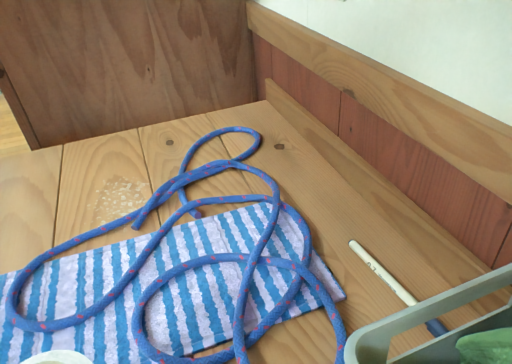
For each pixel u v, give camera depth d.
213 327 0.351
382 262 0.406
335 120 0.537
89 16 0.654
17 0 0.607
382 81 0.397
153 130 0.689
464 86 0.322
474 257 0.346
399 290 0.365
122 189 0.546
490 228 0.326
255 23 0.713
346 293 0.377
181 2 0.693
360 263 0.407
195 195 0.523
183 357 0.333
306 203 0.494
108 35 0.680
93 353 0.338
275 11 0.655
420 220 0.397
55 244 0.462
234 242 0.439
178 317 0.362
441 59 0.338
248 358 0.329
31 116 0.708
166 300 0.379
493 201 0.315
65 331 0.358
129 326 0.358
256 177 0.548
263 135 0.647
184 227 0.465
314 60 0.528
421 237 0.403
